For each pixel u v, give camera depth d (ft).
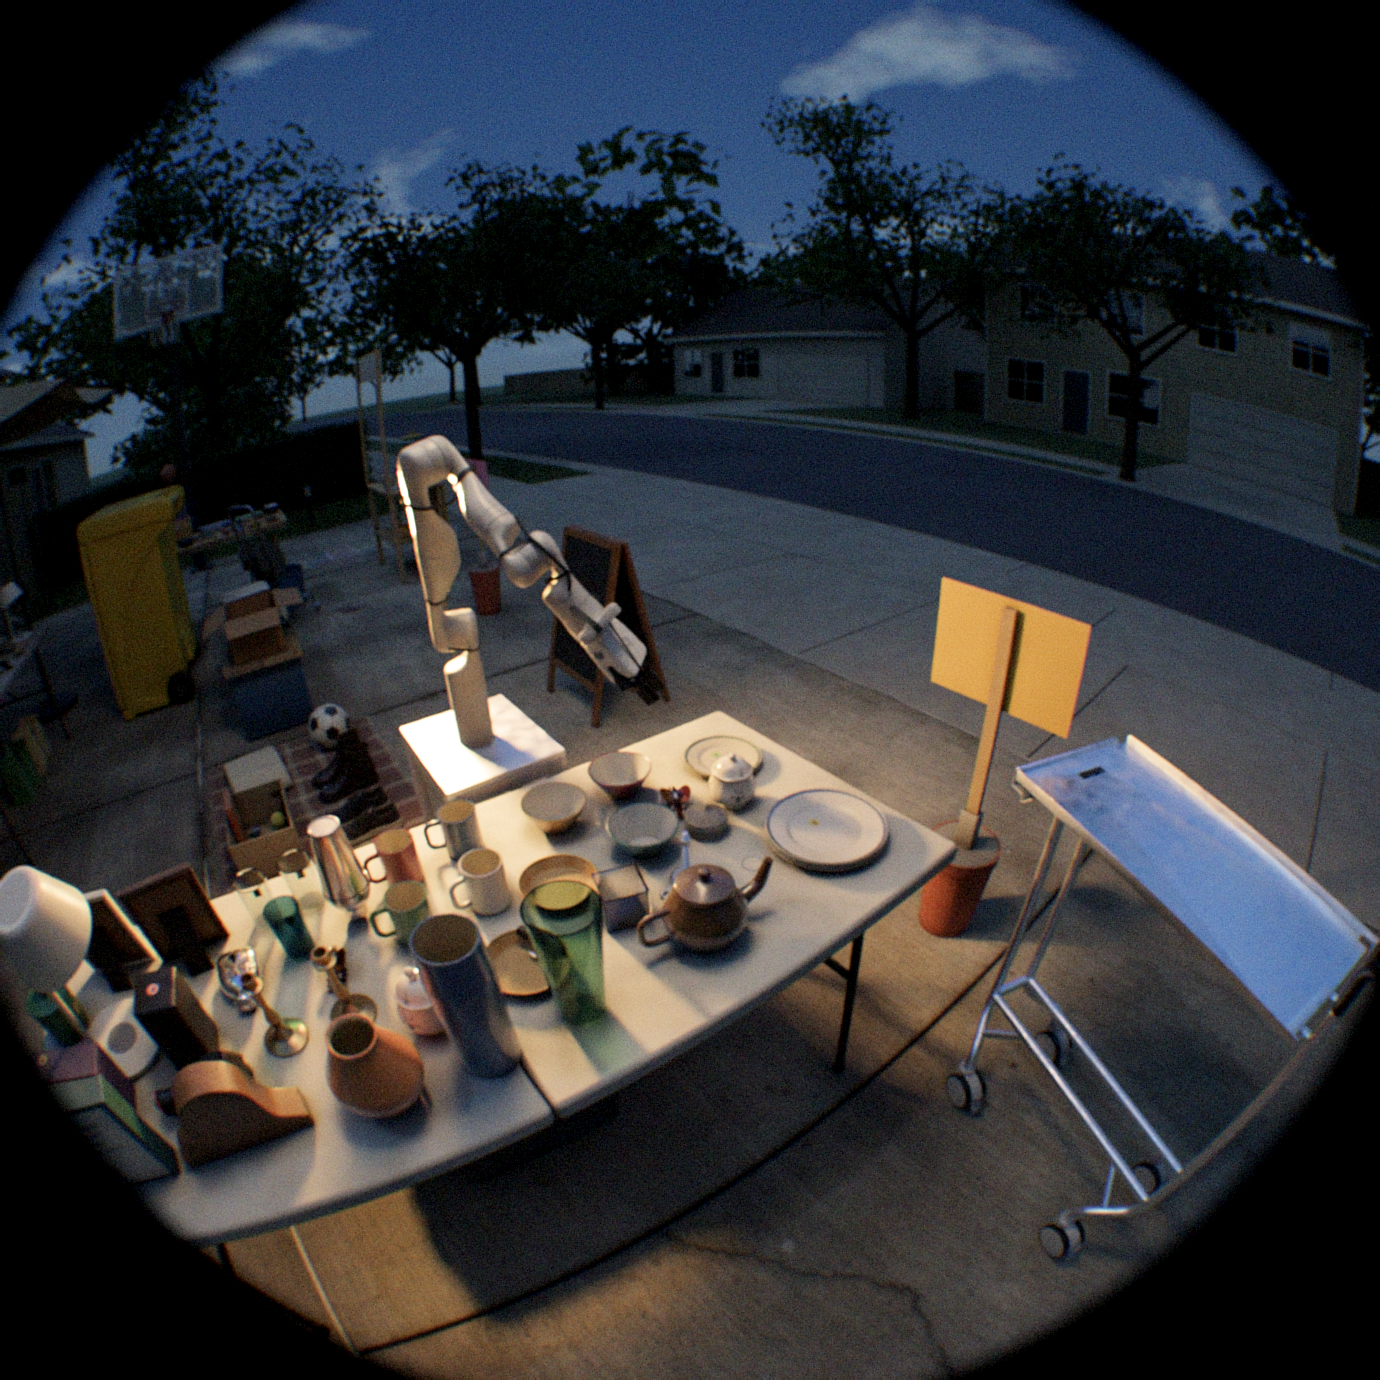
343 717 9.870
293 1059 2.601
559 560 3.958
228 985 2.831
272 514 15.745
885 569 17.597
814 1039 5.356
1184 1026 4.583
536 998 3.159
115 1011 2.489
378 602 16.599
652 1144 4.433
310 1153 2.120
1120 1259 2.677
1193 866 2.862
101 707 11.380
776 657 12.741
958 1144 4.134
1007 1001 5.437
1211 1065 4.057
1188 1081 4.004
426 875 4.009
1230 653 12.219
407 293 34.061
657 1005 3.129
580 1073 2.739
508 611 15.479
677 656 12.913
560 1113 2.590
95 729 10.455
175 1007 2.225
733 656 12.838
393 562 20.097
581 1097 2.631
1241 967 2.160
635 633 11.009
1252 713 9.753
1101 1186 3.376
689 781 4.955
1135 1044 4.591
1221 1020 4.477
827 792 4.589
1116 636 13.245
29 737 8.477
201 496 28.069
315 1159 2.097
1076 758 3.950
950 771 9.091
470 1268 3.244
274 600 10.496
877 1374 2.360
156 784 8.840
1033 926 6.276
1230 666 11.613
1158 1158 3.142
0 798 7.822
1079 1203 3.302
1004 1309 2.628
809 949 3.435
